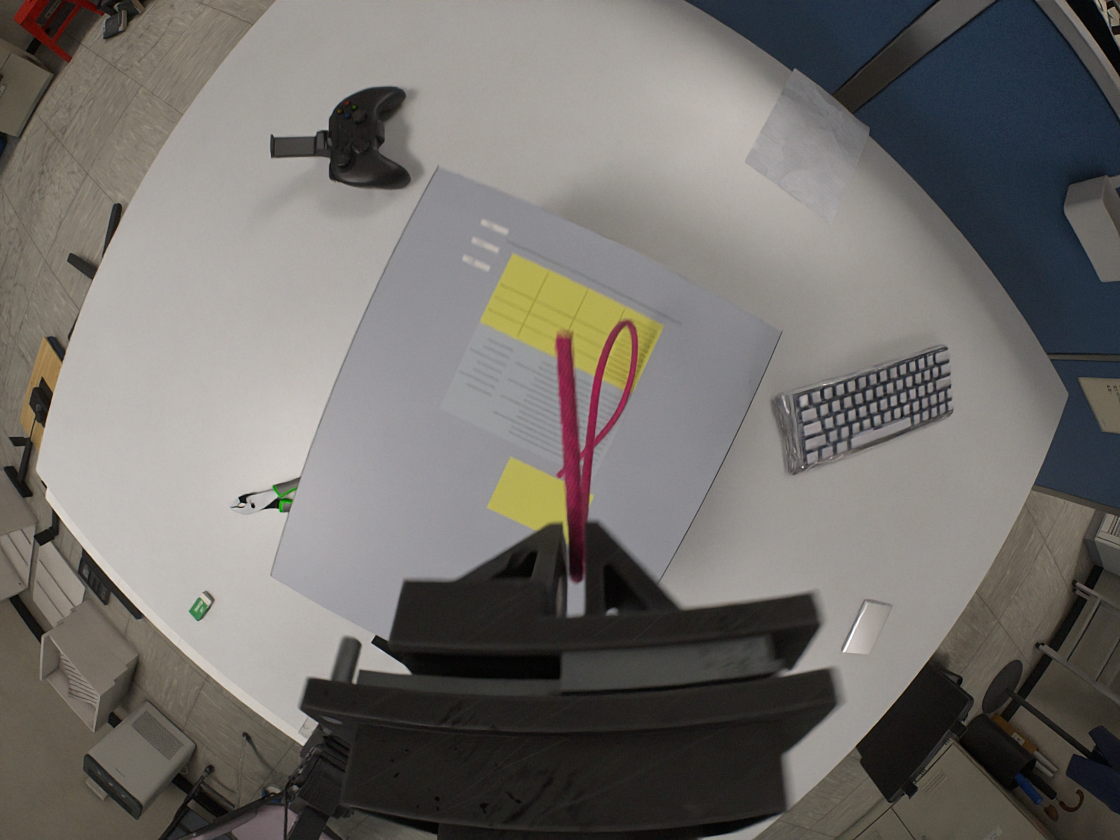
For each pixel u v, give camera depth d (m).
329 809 0.448
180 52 1.320
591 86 0.573
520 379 0.358
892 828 1.436
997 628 1.544
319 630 0.645
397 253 0.350
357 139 0.529
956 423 0.612
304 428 0.617
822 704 0.071
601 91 0.573
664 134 0.579
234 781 1.630
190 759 1.626
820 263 0.593
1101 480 0.789
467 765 0.075
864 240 0.589
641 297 0.352
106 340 0.606
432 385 0.359
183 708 1.591
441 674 0.102
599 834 0.065
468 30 0.563
